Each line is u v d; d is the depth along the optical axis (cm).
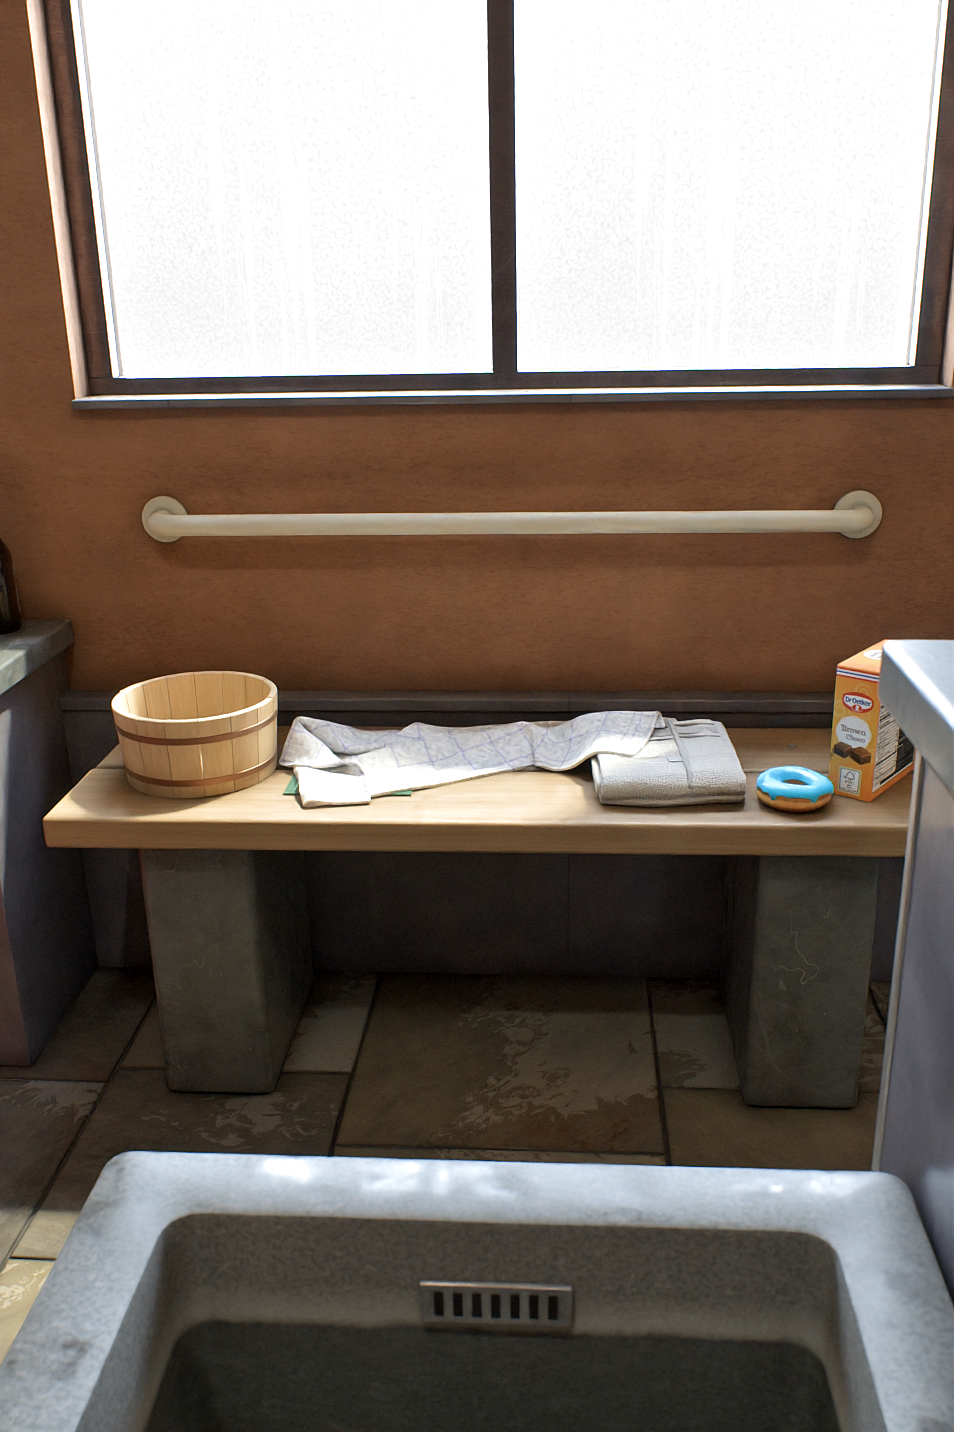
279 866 181.7
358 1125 172.3
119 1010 201.0
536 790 167.4
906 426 178.7
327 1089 180.2
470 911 205.5
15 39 169.0
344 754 179.3
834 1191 64.2
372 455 185.1
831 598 187.9
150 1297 60.7
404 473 185.7
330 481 186.8
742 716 191.0
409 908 206.1
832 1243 60.9
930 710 55.2
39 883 189.4
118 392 190.3
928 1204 62.4
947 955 59.6
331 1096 178.6
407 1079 182.2
